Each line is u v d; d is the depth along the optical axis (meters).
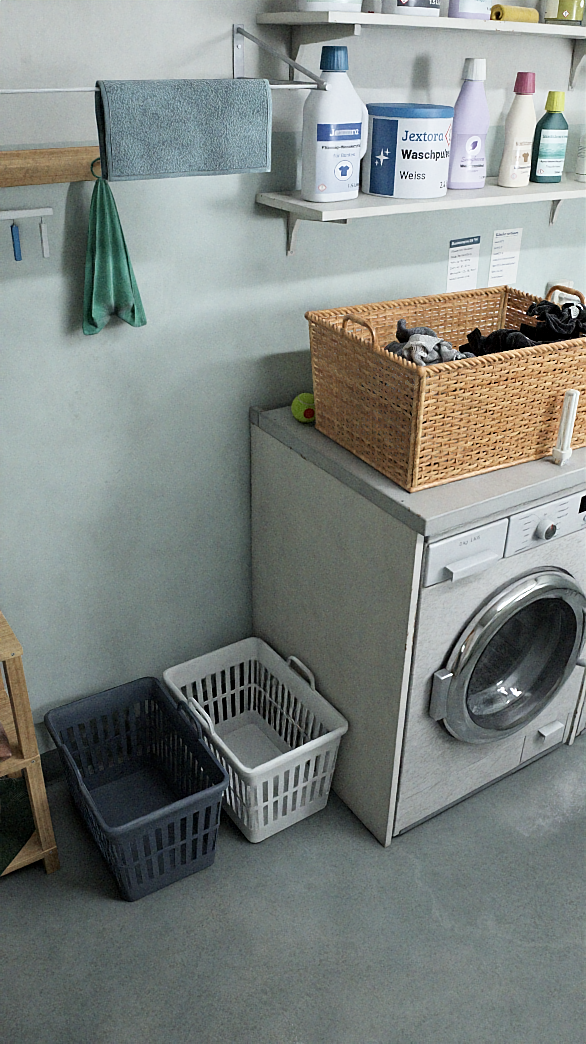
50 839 1.897
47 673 2.042
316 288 2.000
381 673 1.841
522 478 1.731
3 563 1.855
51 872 1.942
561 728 2.214
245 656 2.281
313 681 2.091
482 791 2.188
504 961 1.773
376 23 1.524
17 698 1.688
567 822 2.102
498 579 1.815
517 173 1.965
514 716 2.033
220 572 2.207
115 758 2.158
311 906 1.884
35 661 2.008
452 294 1.974
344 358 1.738
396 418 1.636
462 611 1.792
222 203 1.781
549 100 1.989
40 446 1.788
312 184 1.705
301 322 2.018
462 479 1.718
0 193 1.535
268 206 1.842
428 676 1.824
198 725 1.936
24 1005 1.665
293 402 1.933
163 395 1.898
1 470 1.763
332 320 1.843
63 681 2.078
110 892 1.903
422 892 1.920
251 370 1.998
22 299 1.639
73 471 1.855
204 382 1.942
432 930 1.836
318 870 1.968
